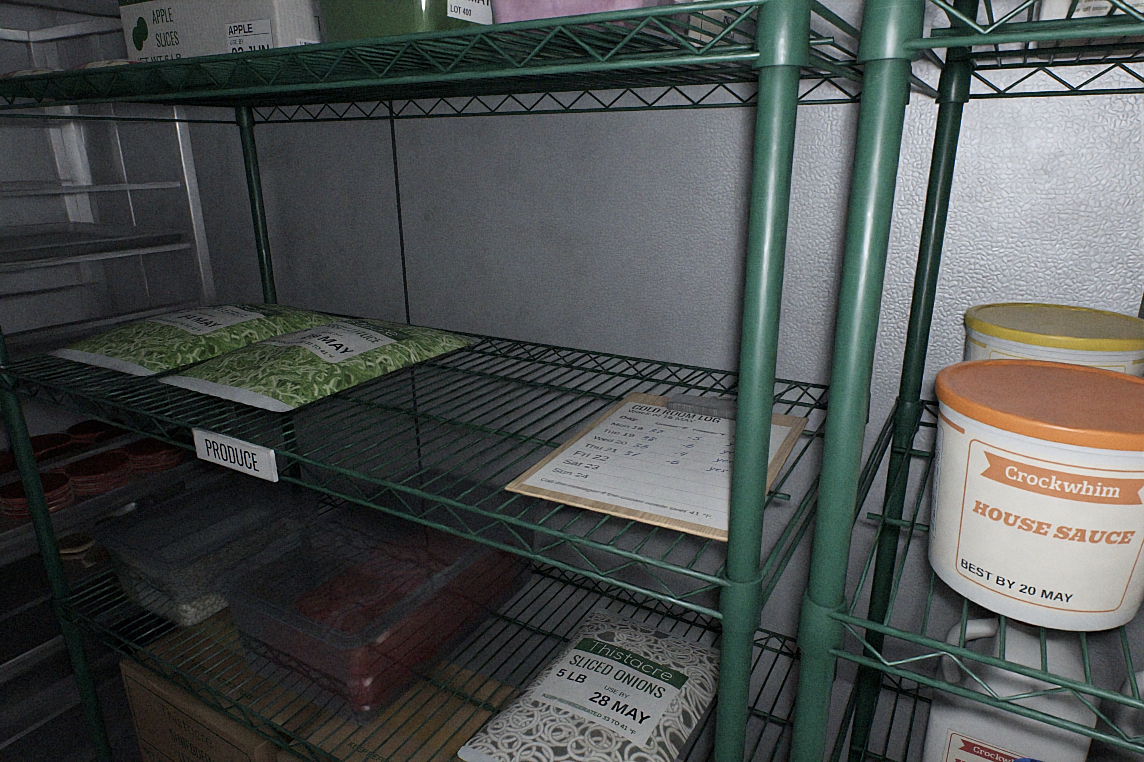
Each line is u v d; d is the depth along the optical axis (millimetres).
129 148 1694
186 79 703
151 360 1048
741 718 584
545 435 1300
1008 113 828
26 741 1748
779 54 427
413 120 1256
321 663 994
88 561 1661
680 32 612
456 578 1174
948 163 832
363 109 1306
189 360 1075
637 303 1134
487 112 1147
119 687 1922
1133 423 451
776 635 1141
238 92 670
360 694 978
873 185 424
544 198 1167
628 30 544
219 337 1131
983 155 852
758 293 476
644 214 1088
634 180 1081
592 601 1352
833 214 953
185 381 972
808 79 924
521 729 915
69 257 1334
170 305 1523
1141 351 648
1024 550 480
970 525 506
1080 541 462
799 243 985
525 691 981
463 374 1360
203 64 741
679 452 768
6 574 1676
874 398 991
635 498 668
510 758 884
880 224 431
